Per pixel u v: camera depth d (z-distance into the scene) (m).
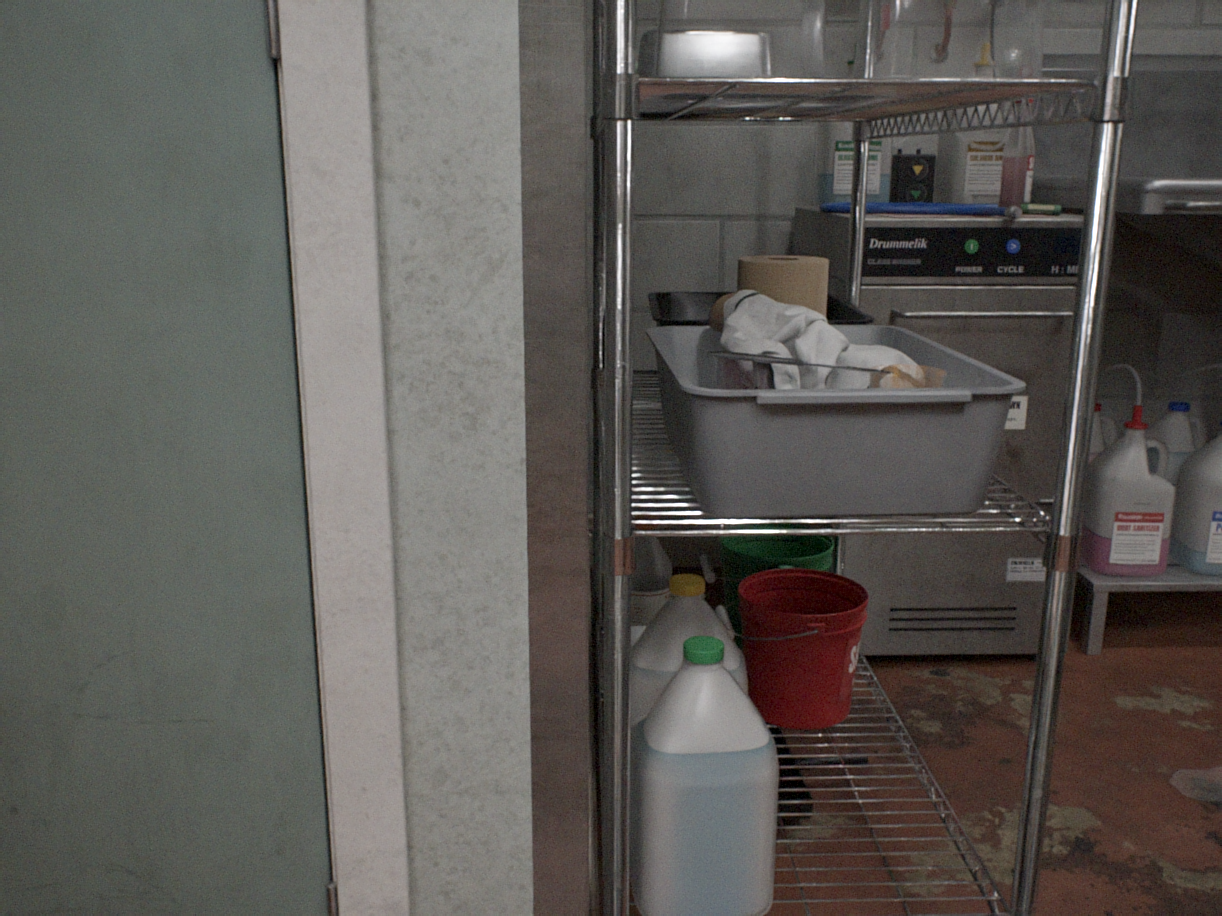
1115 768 1.799
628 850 1.118
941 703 2.013
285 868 1.027
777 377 1.173
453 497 0.943
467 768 1.007
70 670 0.972
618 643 1.051
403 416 0.924
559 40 0.853
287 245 0.891
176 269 0.889
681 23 2.400
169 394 0.914
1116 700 2.027
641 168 2.471
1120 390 2.632
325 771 1.015
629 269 0.968
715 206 2.497
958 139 2.286
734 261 2.528
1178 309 2.588
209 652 0.971
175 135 0.863
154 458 0.927
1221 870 1.539
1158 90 2.404
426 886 1.036
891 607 2.114
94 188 0.871
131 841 1.015
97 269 0.887
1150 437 2.407
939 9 2.406
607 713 1.074
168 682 0.977
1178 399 2.642
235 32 0.846
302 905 1.037
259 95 0.858
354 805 0.997
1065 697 2.038
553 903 1.043
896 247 1.944
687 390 1.040
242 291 0.895
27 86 0.851
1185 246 2.209
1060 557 1.040
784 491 1.070
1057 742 1.879
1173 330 2.598
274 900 1.035
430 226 0.886
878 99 1.227
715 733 1.134
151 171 0.870
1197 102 2.412
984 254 1.952
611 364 0.986
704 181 2.482
